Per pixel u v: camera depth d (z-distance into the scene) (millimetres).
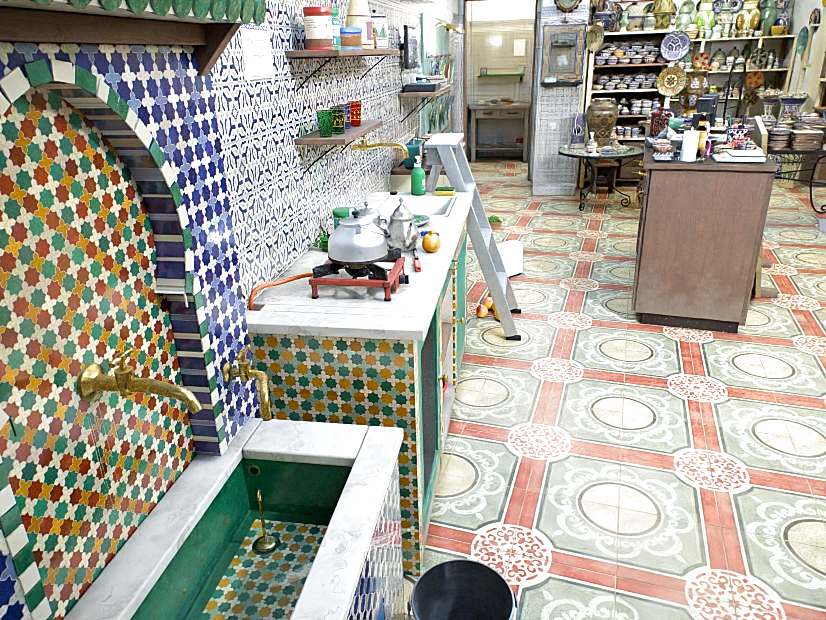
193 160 1317
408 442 1781
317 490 1536
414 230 2266
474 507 2254
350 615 1171
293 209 2163
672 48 6640
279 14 1983
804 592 1883
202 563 1363
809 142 5028
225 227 1470
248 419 1640
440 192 3143
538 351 3400
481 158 9545
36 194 983
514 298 3858
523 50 8959
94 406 1135
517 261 4511
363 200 3097
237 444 1536
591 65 6844
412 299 1835
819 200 6395
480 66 9134
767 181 3195
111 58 1049
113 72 1055
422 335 1633
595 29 6302
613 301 4040
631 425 2715
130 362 1234
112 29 1004
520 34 8889
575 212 6250
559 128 6711
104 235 1144
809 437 2606
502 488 2347
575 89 6539
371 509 1303
